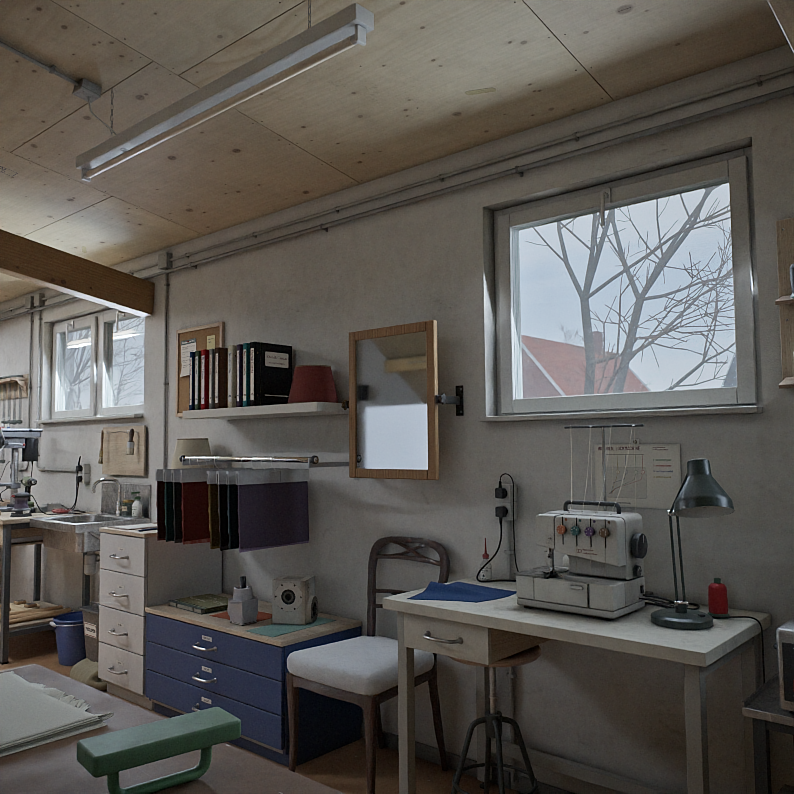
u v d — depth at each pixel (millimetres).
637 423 2516
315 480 3545
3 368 6009
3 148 3422
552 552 2352
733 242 2388
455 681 2962
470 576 2936
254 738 3044
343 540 3405
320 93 2748
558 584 2236
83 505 5034
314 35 2036
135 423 4639
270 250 3841
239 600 3247
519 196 2863
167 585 3735
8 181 3771
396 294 3257
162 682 3500
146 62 2664
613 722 2526
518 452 2817
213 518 3309
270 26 2407
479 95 2665
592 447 2620
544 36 2328
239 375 3557
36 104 3017
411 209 3221
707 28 2223
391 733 3165
